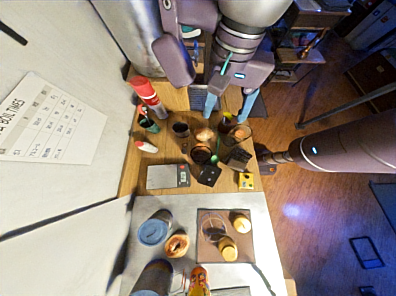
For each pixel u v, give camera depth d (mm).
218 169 438
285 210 1160
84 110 253
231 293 333
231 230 390
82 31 257
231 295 331
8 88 153
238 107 590
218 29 118
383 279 985
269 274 353
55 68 205
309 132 1512
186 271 349
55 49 206
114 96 349
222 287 339
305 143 504
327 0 1155
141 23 238
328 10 1138
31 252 162
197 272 334
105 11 224
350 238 1086
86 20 267
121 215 349
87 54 267
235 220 387
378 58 1568
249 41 117
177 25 115
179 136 492
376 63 1587
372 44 2142
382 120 297
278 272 355
